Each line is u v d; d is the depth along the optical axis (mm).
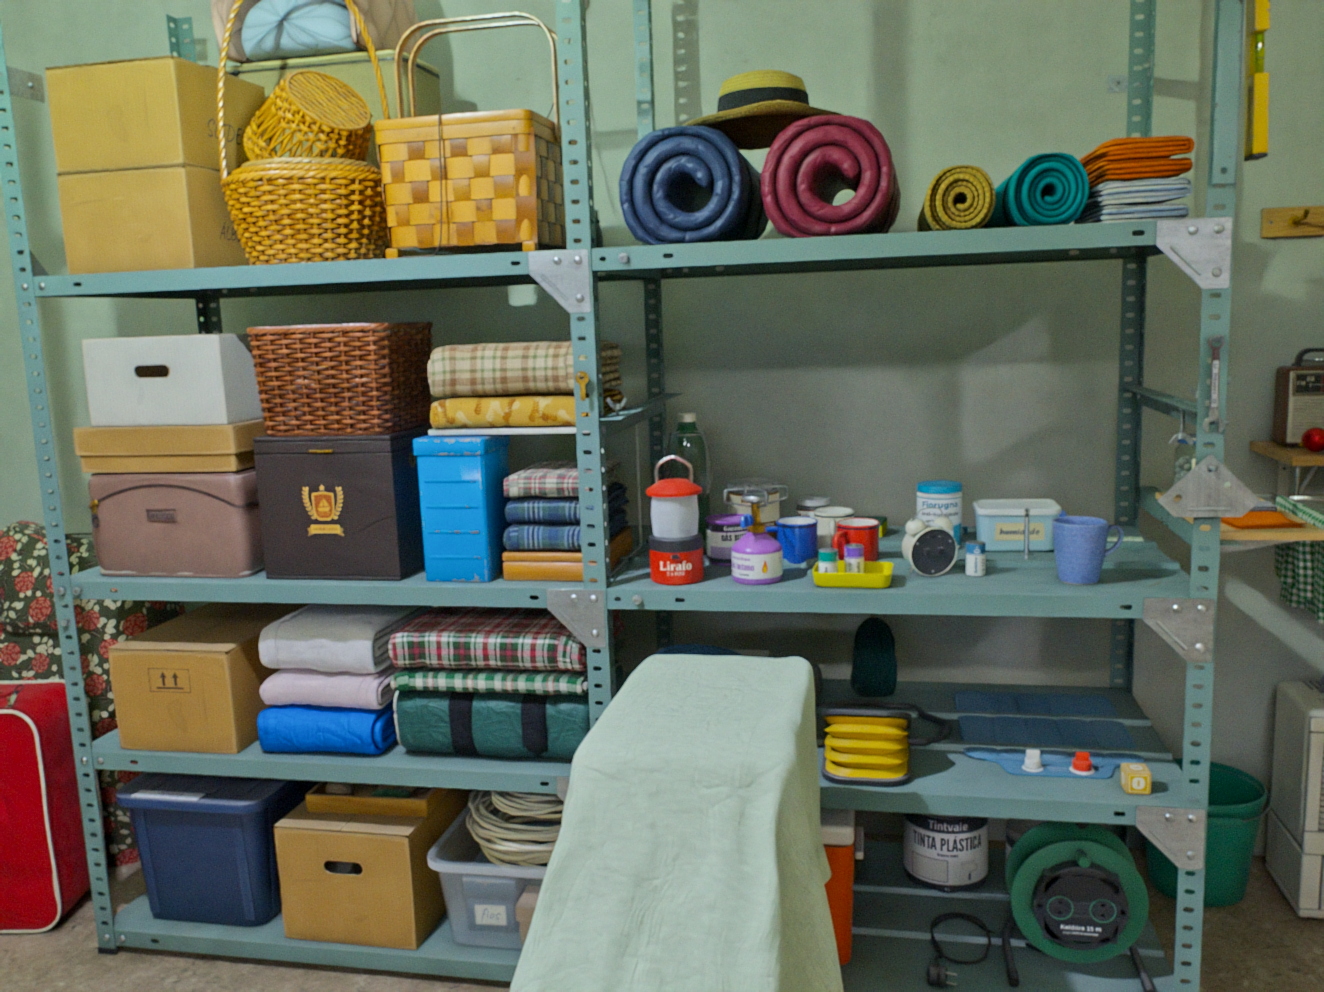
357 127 2027
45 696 2413
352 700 2130
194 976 2209
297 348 2036
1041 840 2075
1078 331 2425
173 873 2286
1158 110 2322
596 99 2552
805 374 2559
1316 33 2241
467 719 2087
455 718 2092
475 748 2102
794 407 2577
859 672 2369
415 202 1950
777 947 1237
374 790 2331
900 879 2376
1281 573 2036
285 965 2236
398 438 2059
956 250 1740
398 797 2214
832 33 2426
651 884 1317
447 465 2007
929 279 2470
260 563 2178
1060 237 1707
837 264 2356
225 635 2258
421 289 2542
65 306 2919
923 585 1892
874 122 2439
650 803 1368
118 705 2218
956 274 2456
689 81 2504
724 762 1377
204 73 2065
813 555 2086
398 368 2074
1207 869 2302
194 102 2035
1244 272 2339
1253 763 2500
